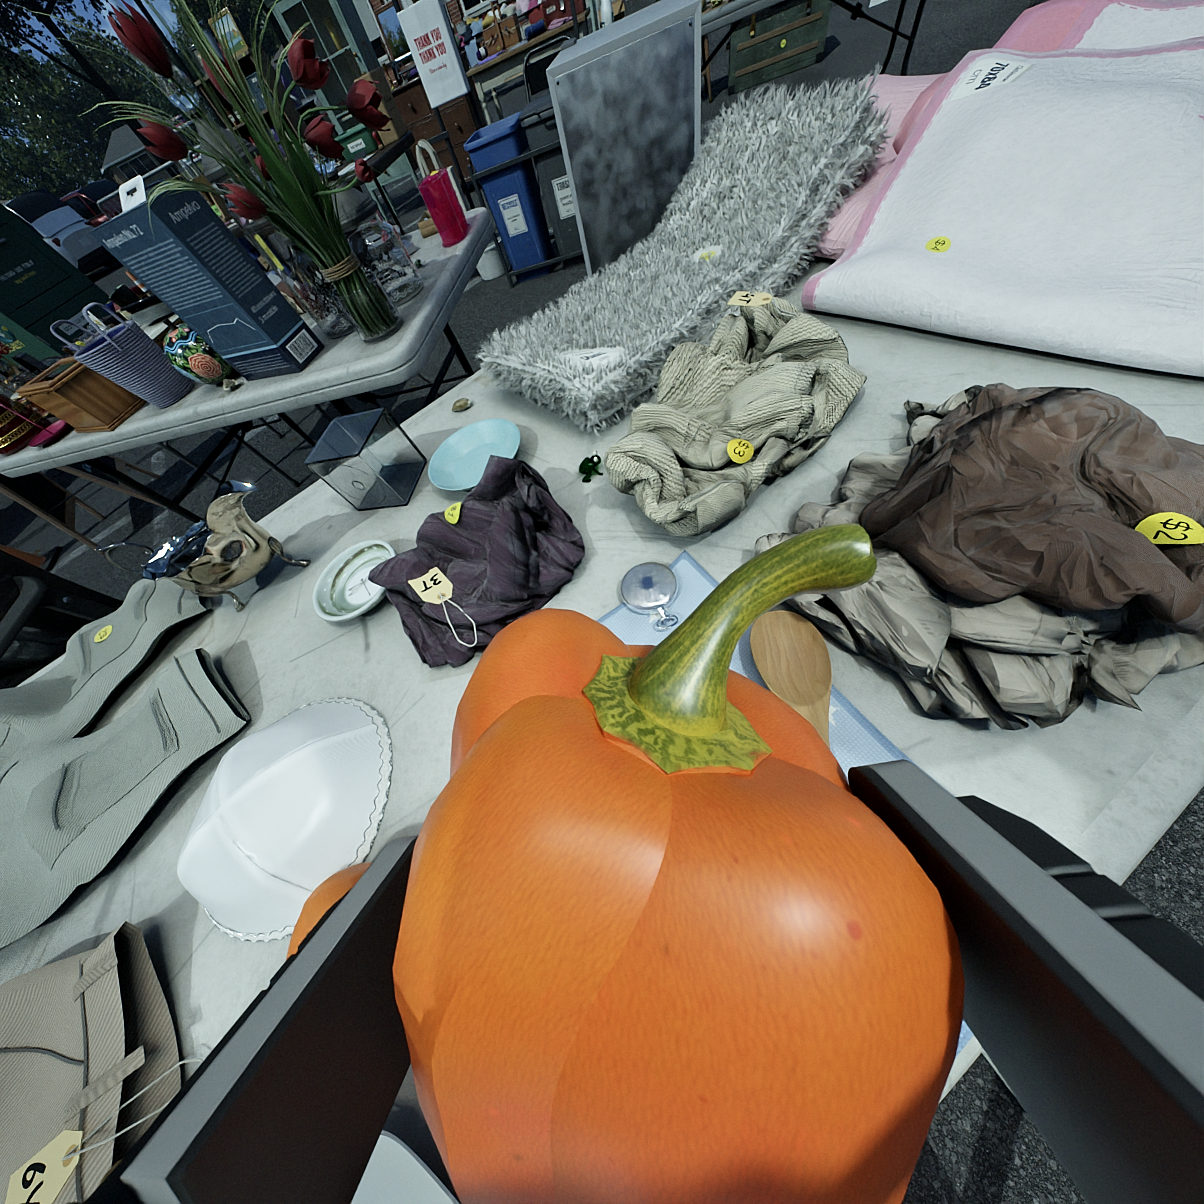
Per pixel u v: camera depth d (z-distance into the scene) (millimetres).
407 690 310
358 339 753
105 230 584
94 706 382
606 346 412
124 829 290
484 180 2163
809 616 244
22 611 685
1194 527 178
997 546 208
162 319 1159
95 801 300
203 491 2307
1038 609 189
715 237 465
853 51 3164
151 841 304
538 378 390
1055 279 299
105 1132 196
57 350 3264
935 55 2640
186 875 237
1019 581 191
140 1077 217
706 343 412
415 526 413
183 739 320
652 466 294
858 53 3104
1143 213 283
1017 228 318
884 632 214
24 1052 232
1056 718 178
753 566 54
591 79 1155
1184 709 184
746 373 323
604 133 1248
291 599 408
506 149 2047
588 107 1204
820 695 217
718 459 298
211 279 615
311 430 2327
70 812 294
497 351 431
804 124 420
